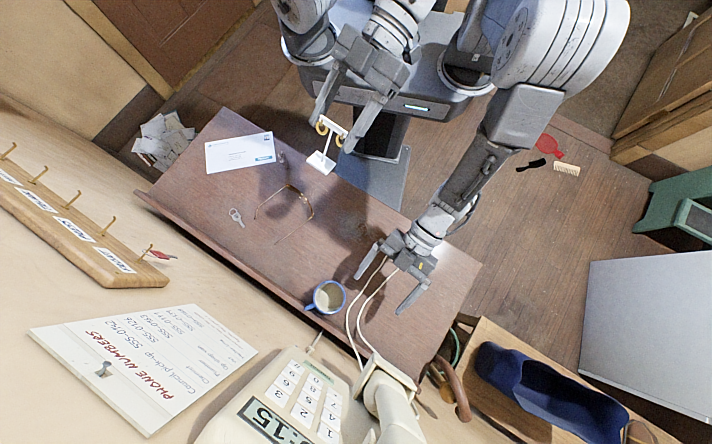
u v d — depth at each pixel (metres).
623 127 1.609
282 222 0.751
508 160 1.646
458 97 0.559
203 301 0.429
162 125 1.694
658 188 1.532
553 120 1.710
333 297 0.695
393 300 0.698
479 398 0.942
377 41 0.341
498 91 0.308
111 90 1.473
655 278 1.142
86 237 0.344
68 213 0.379
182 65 1.741
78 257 0.299
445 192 0.431
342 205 0.763
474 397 0.942
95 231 0.379
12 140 0.599
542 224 1.546
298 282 0.711
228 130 0.824
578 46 0.233
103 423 0.166
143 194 0.726
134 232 0.532
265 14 1.937
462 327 1.265
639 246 1.513
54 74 1.243
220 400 0.247
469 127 1.704
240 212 0.759
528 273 1.478
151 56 1.555
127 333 0.243
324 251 0.731
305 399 0.254
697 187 1.326
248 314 0.502
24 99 1.203
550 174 1.623
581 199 1.583
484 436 0.772
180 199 0.769
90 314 0.246
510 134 0.296
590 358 1.313
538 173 1.624
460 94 0.560
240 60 1.830
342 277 0.713
